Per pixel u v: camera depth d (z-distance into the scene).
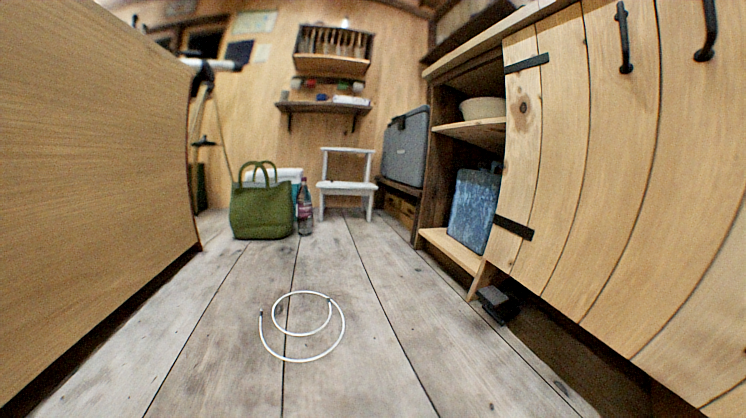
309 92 1.128
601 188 0.131
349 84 1.185
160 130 0.246
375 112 1.351
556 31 0.116
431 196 0.789
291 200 0.838
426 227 0.834
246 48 0.767
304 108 1.052
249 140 1.091
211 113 0.869
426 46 1.224
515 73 0.247
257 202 0.700
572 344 0.212
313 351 0.294
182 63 0.233
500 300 0.314
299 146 1.258
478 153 0.808
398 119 0.984
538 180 0.261
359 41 0.977
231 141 1.030
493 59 0.309
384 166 1.307
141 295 0.197
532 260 0.273
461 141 0.753
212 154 0.990
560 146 0.198
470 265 0.511
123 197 0.154
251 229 0.721
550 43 0.139
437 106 0.662
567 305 0.172
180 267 0.387
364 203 1.357
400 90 1.339
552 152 0.218
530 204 0.286
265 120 1.087
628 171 0.086
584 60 0.099
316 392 0.198
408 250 0.855
